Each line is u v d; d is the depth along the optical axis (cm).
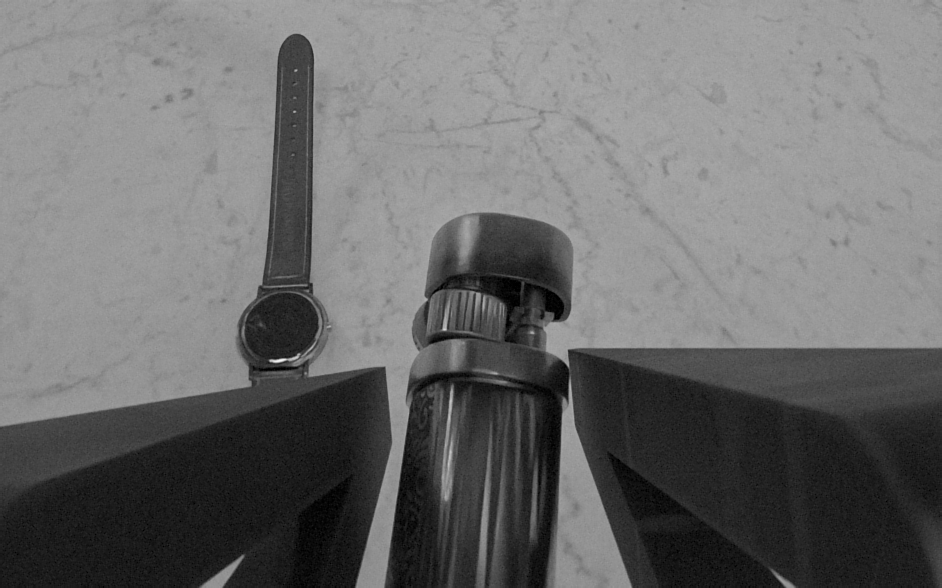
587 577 25.4
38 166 36.3
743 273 33.6
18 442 5.3
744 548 5.1
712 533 7.7
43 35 42.5
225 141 37.8
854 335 31.7
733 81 41.8
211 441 5.7
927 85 42.1
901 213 36.1
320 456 7.9
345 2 45.3
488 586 7.7
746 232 35.1
